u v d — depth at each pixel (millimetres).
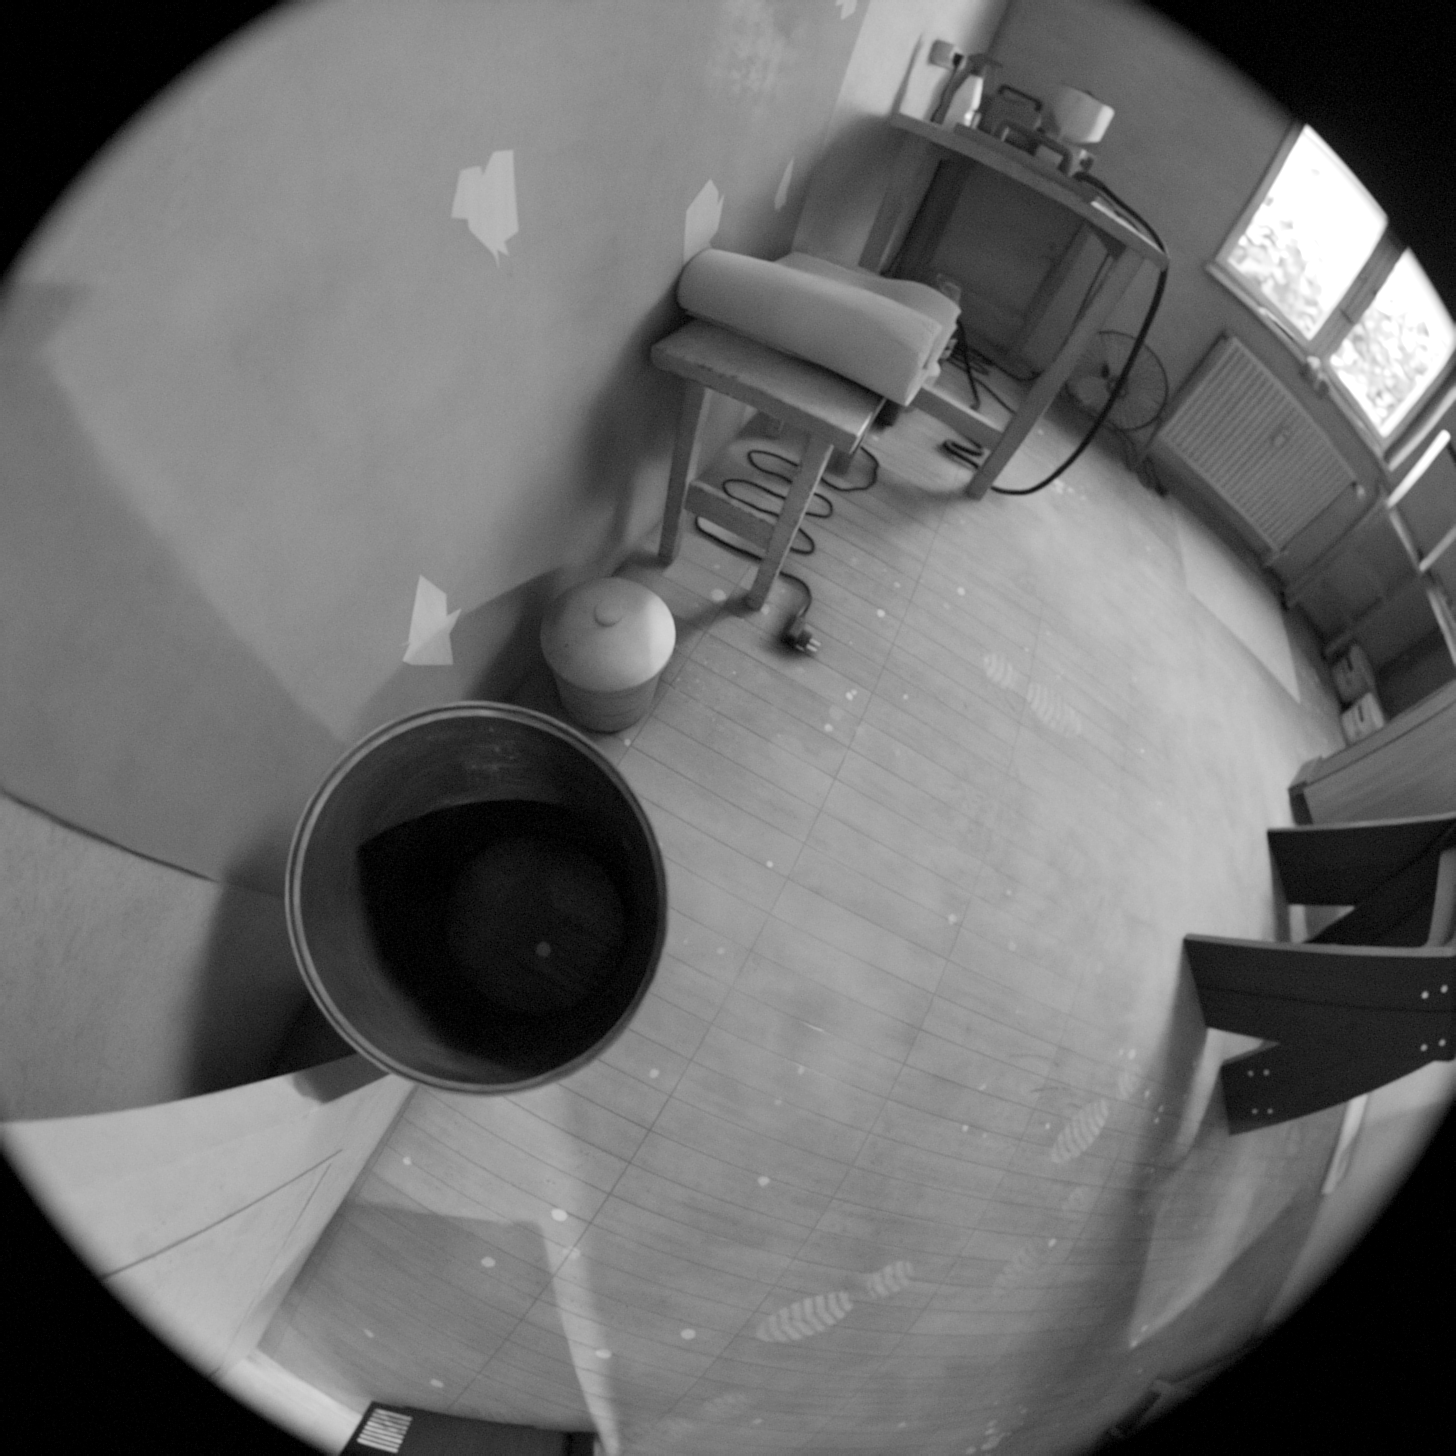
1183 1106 717
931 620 1068
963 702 1003
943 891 847
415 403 349
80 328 83
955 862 871
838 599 1045
